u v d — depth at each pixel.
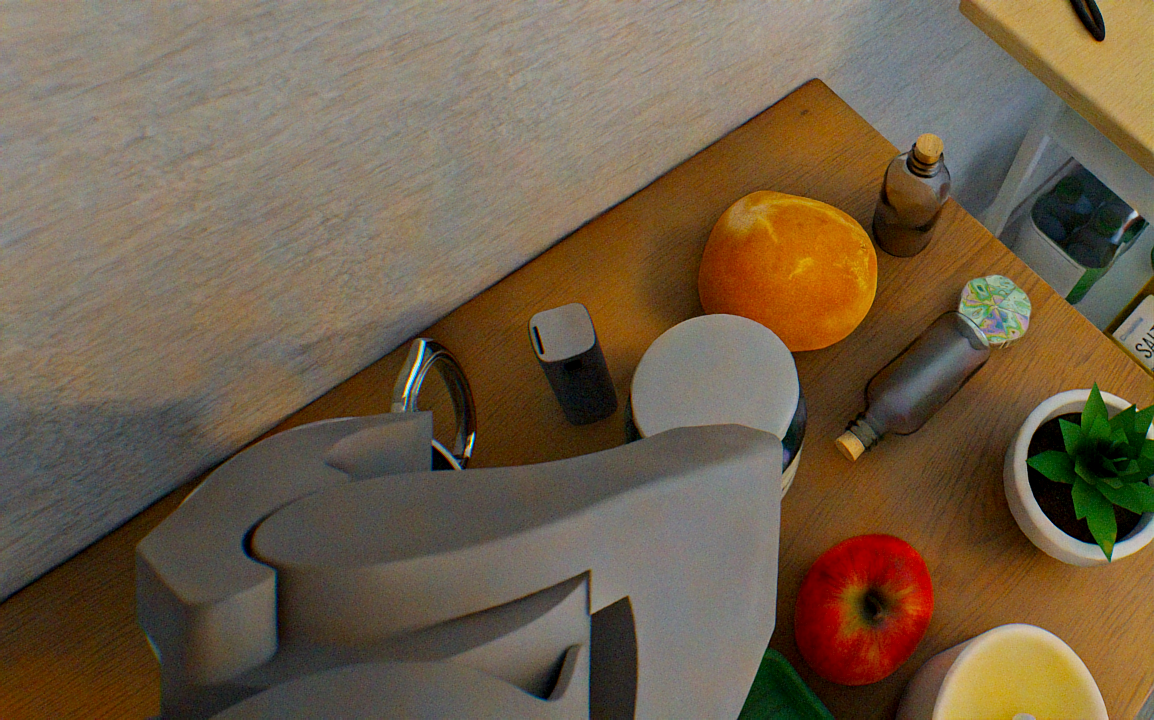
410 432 0.224
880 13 0.629
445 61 0.355
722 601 0.209
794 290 0.472
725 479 0.205
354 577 0.143
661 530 0.186
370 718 0.121
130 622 0.374
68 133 0.263
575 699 0.152
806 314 0.476
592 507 0.171
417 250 0.420
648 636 0.186
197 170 0.304
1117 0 0.586
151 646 0.256
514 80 0.392
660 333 0.494
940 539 0.479
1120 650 0.475
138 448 0.371
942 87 0.842
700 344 0.375
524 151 0.431
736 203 0.505
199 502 0.161
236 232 0.334
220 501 0.162
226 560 0.142
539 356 0.383
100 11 0.247
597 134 0.468
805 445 0.485
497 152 0.416
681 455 0.203
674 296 0.507
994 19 0.551
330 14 0.302
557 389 0.412
